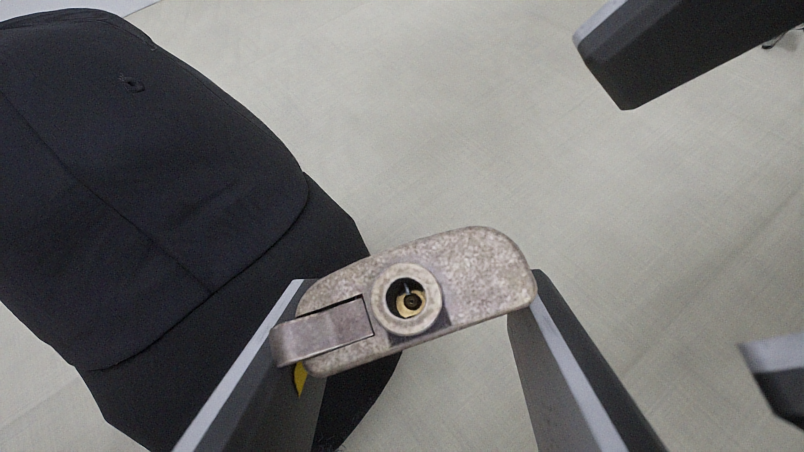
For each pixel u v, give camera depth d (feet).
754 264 0.653
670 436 0.539
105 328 0.480
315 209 0.645
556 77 0.942
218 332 0.499
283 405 0.213
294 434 0.227
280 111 0.982
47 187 0.382
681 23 0.190
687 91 0.873
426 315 0.200
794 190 0.717
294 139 0.924
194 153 0.477
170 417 0.491
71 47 0.442
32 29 0.474
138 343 0.496
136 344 0.496
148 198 0.438
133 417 0.511
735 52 0.209
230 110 0.598
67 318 0.466
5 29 0.520
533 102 0.905
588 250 0.697
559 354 0.200
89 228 0.414
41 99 0.399
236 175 0.525
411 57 1.041
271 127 0.954
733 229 0.689
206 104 0.541
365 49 1.081
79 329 0.473
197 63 1.131
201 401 0.482
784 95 0.838
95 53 0.450
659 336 0.609
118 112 0.422
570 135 0.842
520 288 0.218
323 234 0.613
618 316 0.631
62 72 0.417
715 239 0.683
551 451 0.214
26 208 0.381
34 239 0.397
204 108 0.528
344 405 0.486
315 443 0.466
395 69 1.022
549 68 0.961
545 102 0.901
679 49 0.204
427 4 1.167
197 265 0.498
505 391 0.591
